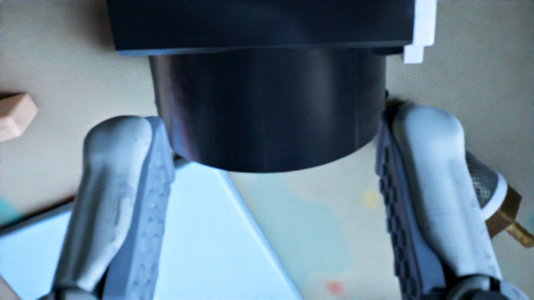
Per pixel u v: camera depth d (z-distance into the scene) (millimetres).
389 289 321
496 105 269
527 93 266
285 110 185
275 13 169
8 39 259
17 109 259
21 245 300
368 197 294
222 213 288
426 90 266
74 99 272
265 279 307
